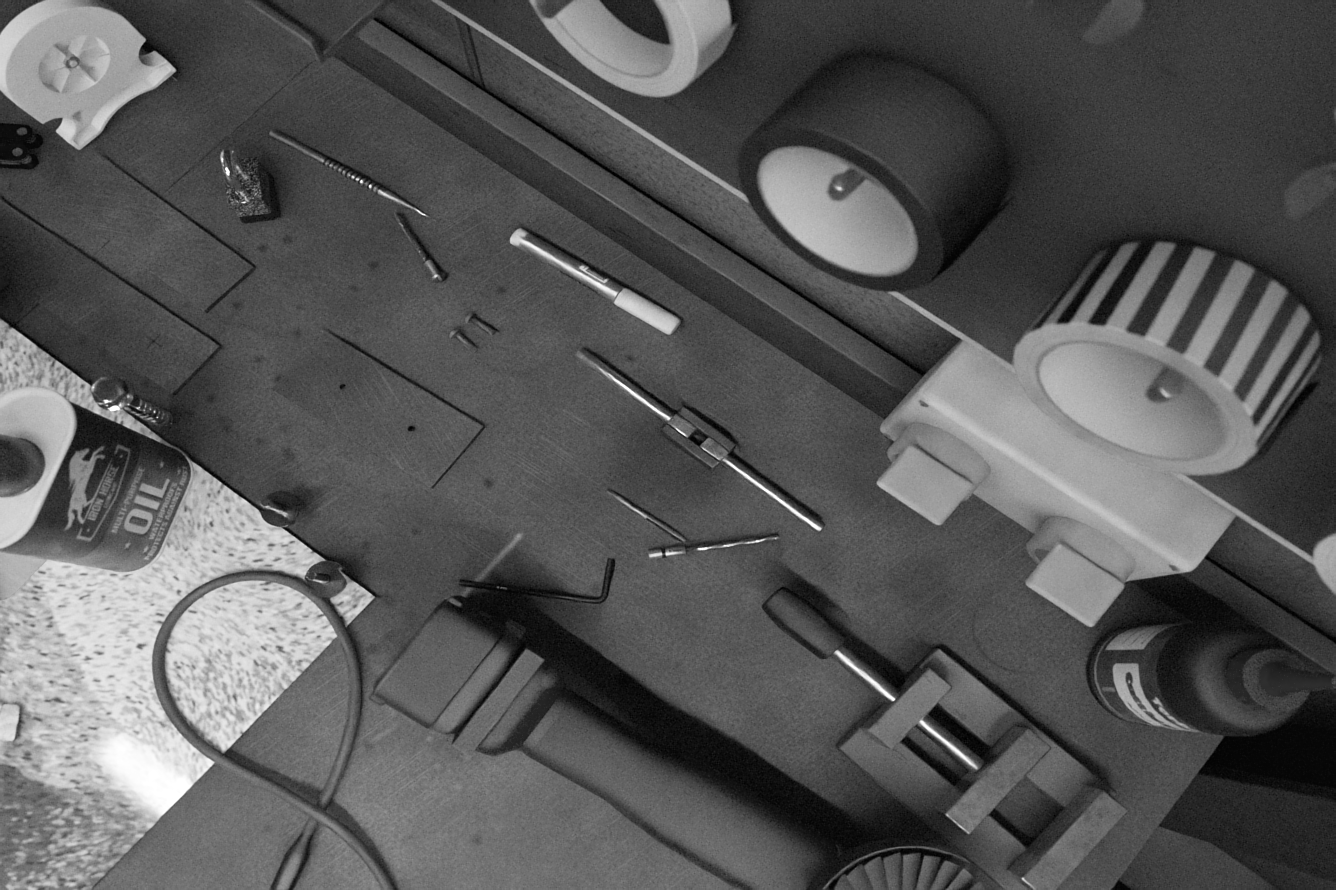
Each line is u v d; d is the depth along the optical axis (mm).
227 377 775
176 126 825
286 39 484
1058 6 344
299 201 810
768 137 422
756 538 745
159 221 799
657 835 643
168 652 721
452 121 796
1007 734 695
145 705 712
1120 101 363
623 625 733
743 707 720
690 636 732
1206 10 311
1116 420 455
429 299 791
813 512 754
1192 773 712
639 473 759
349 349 774
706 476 760
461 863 694
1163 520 581
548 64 618
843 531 751
